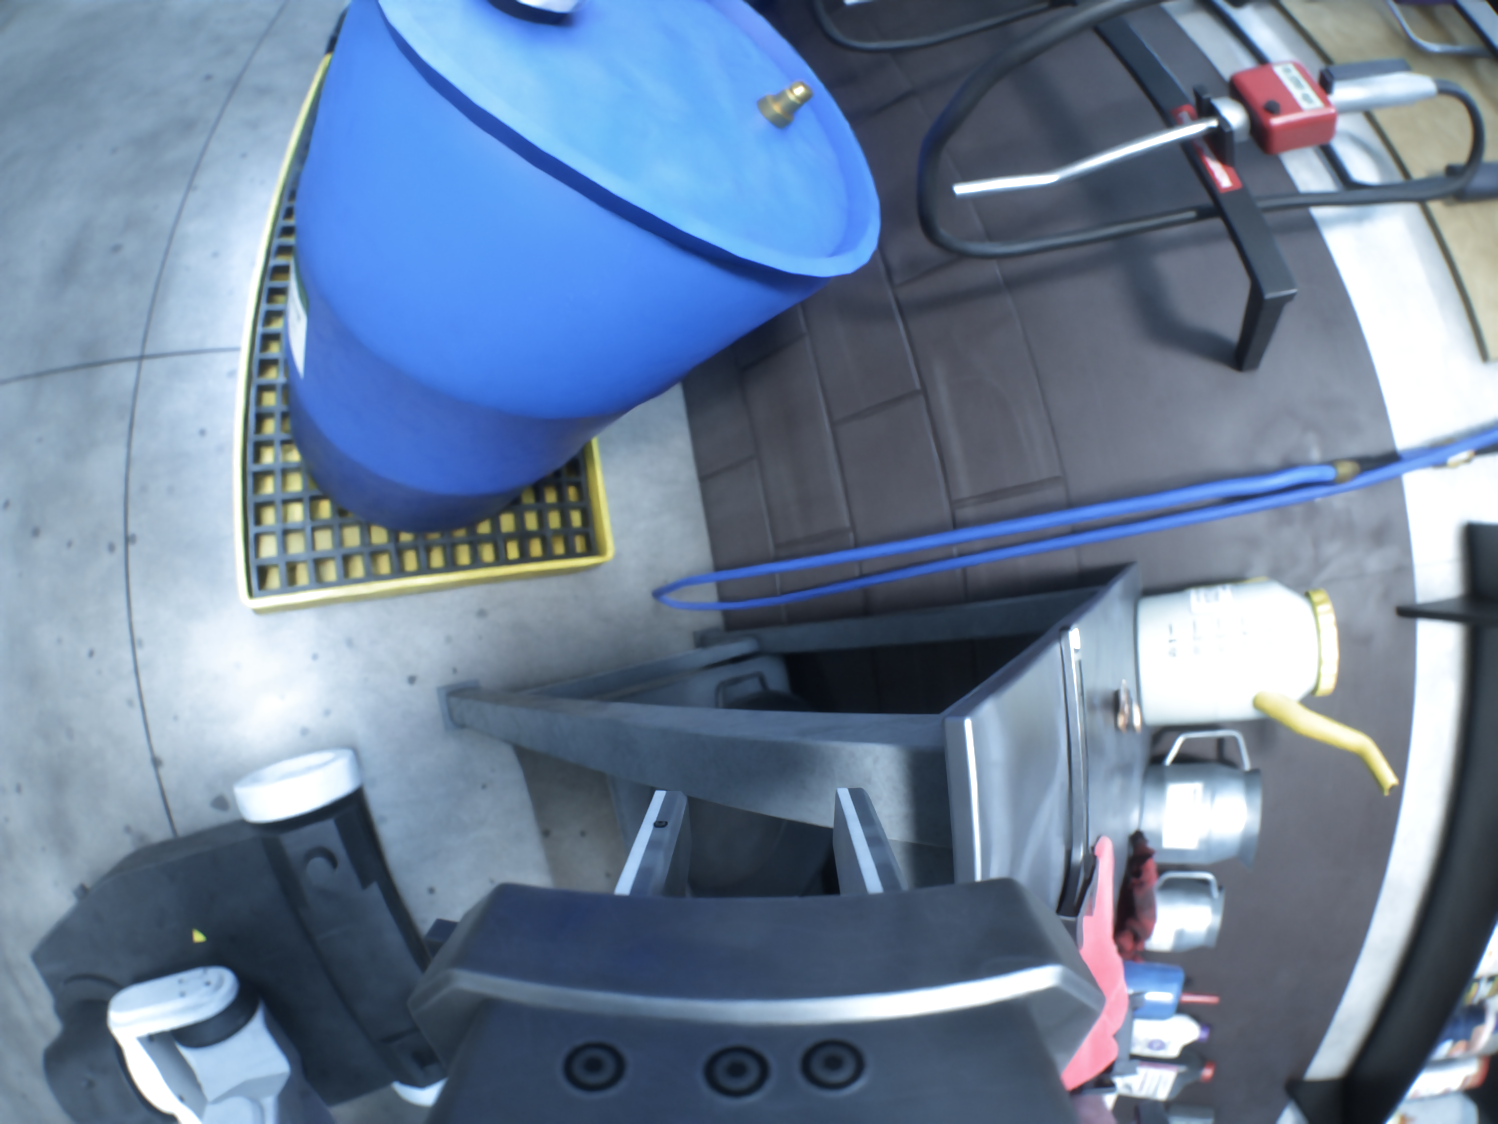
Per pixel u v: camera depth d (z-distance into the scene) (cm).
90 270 37.2
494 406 39.4
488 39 18.0
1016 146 61.6
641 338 33.7
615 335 32.7
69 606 40.6
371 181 20.4
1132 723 38.9
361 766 73.2
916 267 80.6
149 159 39.8
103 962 26.3
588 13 23.0
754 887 94.2
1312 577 44.4
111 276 41.1
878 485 94.4
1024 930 6.6
